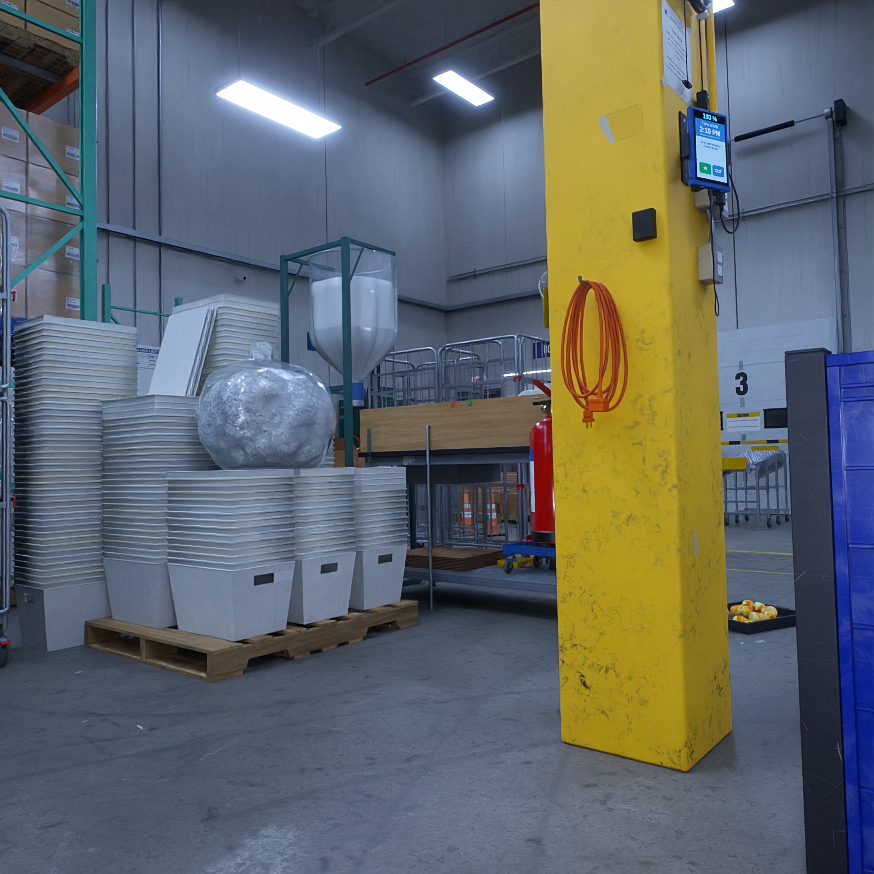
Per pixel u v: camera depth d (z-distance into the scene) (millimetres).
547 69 2228
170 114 9755
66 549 3451
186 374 3509
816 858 989
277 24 11247
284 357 5049
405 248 13347
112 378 3662
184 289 9802
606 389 2039
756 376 10561
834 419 991
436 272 14020
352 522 3503
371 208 12695
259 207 10828
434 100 14208
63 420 3469
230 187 10445
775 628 3509
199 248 9828
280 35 11284
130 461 3378
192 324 3621
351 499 3504
